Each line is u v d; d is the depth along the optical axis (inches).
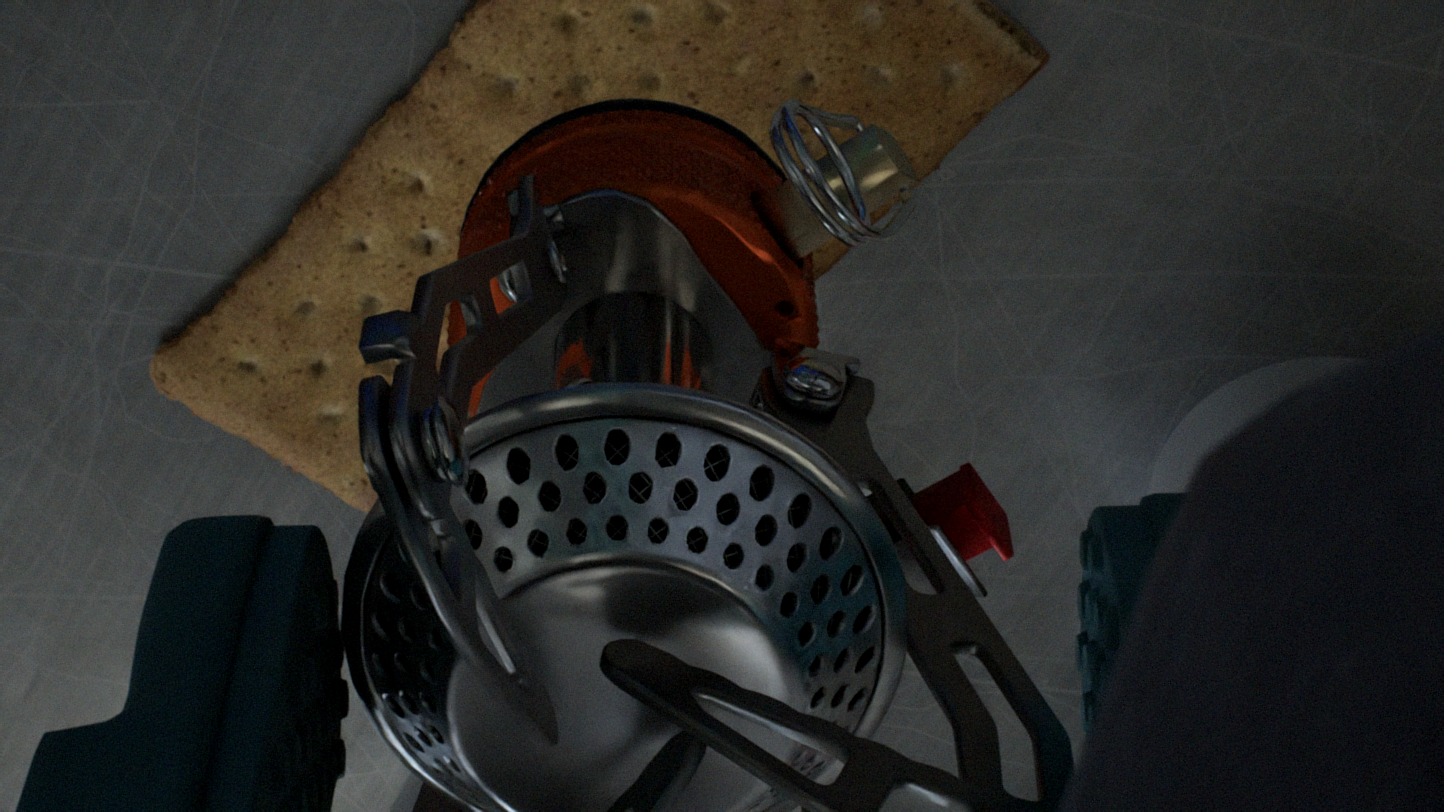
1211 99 16.36
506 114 16.16
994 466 17.73
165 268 16.89
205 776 6.84
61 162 16.49
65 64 16.15
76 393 17.36
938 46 15.97
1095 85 16.30
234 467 17.67
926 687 18.68
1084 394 17.45
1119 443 17.65
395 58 16.16
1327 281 17.03
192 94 16.26
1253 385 17.18
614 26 15.87
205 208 16.67
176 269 16.89
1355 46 16.18
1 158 16.47
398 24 16.04
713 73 16.03
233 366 17.07
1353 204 16.74
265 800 6.88
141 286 16.95
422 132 16.21
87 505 17.81
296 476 17.71
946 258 16.91
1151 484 17.56
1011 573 18.18
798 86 16.11
